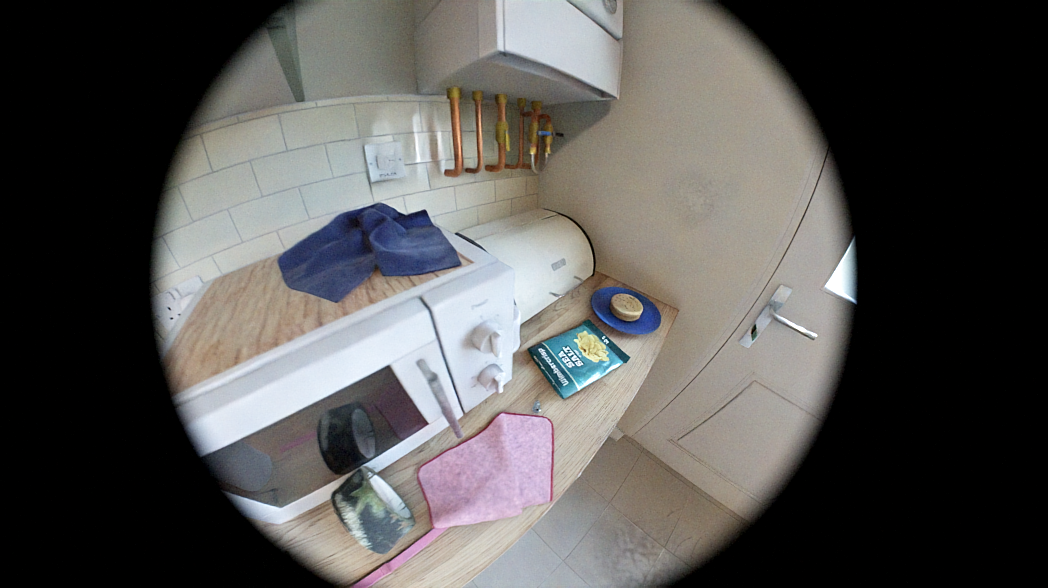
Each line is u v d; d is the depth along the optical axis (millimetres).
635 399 806
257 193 297
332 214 416
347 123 356
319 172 363
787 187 270
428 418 273
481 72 308
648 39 342
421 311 196
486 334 245
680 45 303
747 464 492
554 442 308
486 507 215
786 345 371
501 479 248
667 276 564
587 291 653
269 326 166
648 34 335
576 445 301
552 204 799
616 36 342
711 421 603
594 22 284
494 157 632
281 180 320
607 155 568
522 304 513
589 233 724
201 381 102
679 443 748
